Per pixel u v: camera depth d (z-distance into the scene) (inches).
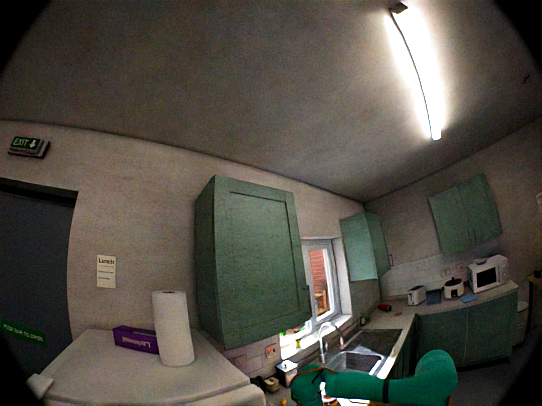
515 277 21.32
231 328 21.13
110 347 11.63
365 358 34.61
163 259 29.08
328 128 39.10
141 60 16.54
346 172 61.61
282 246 32.98
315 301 55.93
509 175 29.83
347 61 22.10
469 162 49.57
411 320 44.04
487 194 36.36
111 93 19.26
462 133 36.04
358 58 21.23
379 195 91.42
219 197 27.78
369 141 44.30
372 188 79.71
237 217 29.04
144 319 22.30
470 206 43.47
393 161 55.57
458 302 36.30
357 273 63.61
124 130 28.41
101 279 19.73
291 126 37.83
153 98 24.10
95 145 24.62
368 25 15.04
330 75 25.18
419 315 46.64
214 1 11.80
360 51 19.85
